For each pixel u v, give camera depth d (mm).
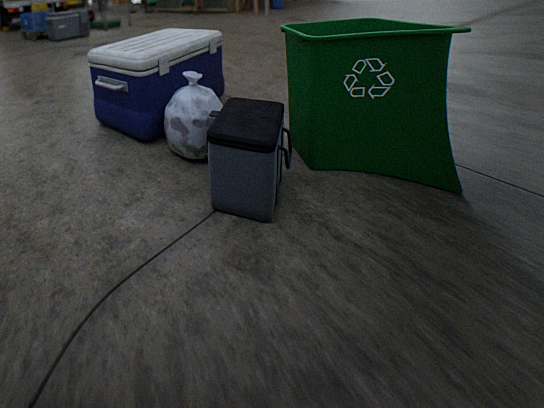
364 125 949
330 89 943
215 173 869
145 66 1264
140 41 1613
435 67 889
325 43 919
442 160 940
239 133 844
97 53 1465
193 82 1201
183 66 1456
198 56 1545
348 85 932
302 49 1006
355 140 962
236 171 832
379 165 968
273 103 1010
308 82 980
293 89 1125
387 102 924
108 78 1419
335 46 916
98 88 1504
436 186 958
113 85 1342
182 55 1441
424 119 921
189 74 1247
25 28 4959
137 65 1262
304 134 1043
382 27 1073
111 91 1427
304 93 1021
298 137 1104
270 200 798
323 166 996
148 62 1272
